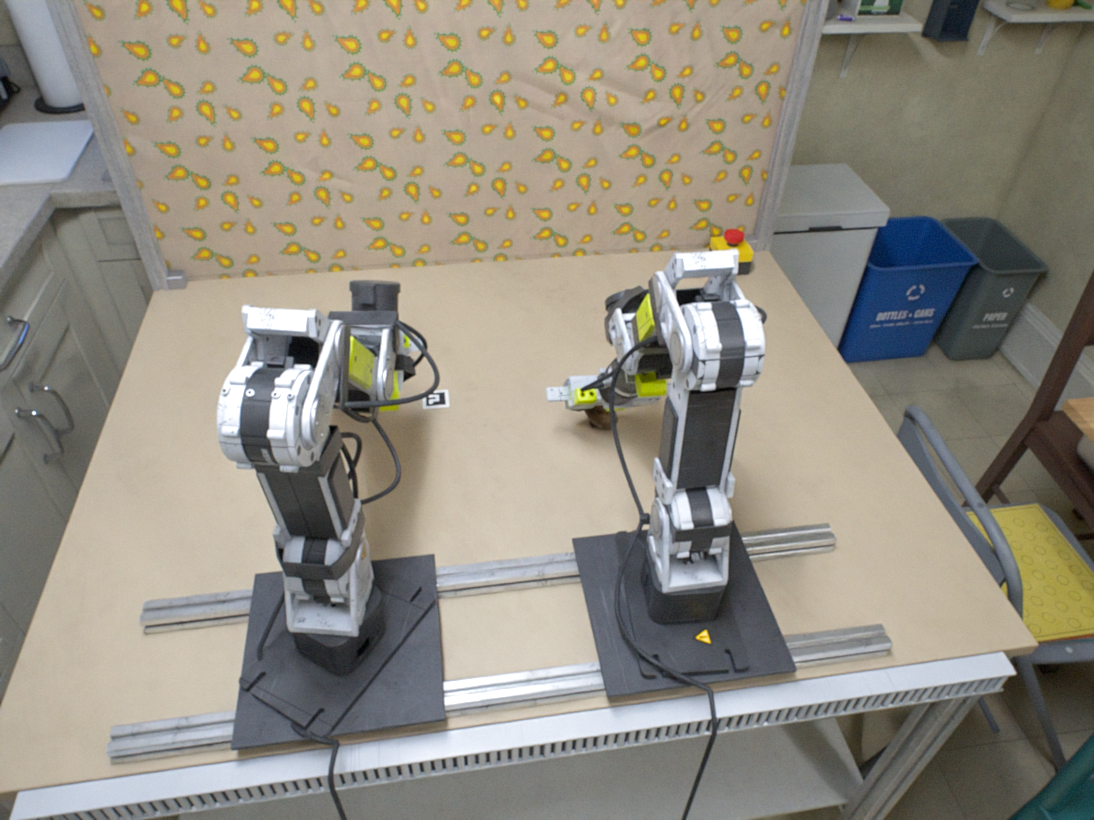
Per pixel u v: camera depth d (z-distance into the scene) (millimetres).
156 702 914
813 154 2559
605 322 1081
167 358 1376
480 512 1137
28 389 1546
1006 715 1813
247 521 1114
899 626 1014
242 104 1348
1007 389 2676
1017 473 2385
